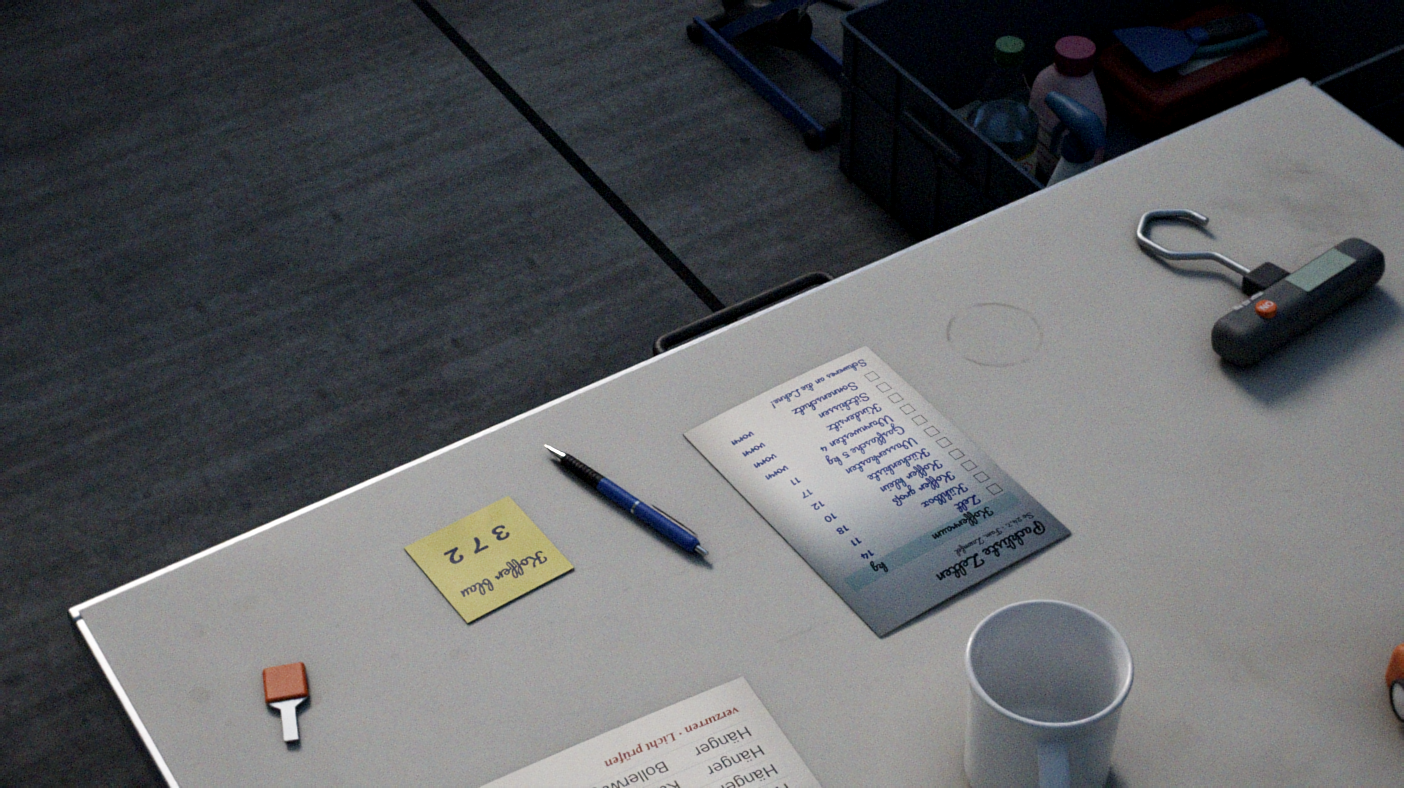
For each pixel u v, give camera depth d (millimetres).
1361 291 1572
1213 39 2888
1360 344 1550
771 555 1421
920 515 1439
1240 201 1663
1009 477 1464
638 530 1438
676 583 1406
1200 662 1353
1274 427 1494
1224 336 1521
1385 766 1296
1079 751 1224
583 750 1310
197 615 1394
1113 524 1435
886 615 1381
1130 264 1615
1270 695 1334
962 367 1541
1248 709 1327
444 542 1432
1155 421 1500
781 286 1622
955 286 1601
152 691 1352
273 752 1318
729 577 1408
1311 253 1620
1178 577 1402
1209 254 1603
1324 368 1534
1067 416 1505
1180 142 1715
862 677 1350
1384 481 1457
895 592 1394
